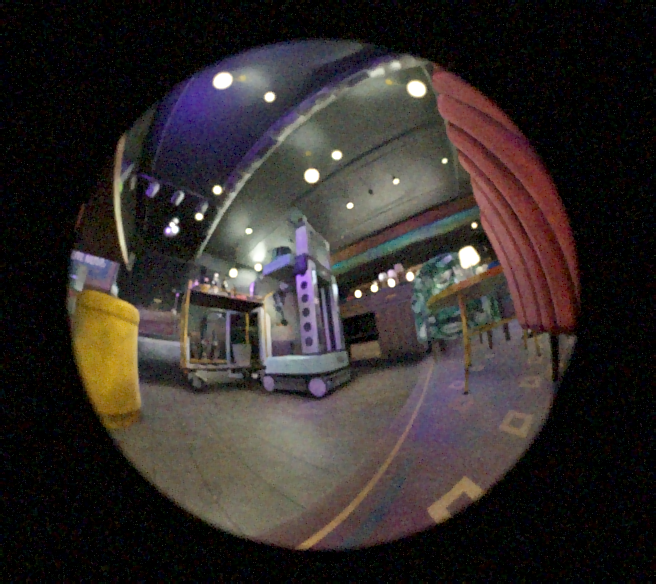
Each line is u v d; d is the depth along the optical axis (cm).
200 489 10.6
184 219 321.5
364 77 87.3
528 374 25.3
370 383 107.2
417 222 428.5
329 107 158.6
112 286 74.3
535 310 15.1
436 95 95.4
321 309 250.4
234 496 12.2
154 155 132.7
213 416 51.9
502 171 11.8
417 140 199.2
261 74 82.4
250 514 8.7
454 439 21.6
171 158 161.9
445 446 20.8
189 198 270.5
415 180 307.9
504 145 7.6
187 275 412.0
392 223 467.2
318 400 83.4
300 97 136.5
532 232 10.8
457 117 12.7
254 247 493.0
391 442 30.8
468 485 7.0
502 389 29.7
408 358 166.7
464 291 53.8
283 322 381.2
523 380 24.9
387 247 488.9
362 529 6.3
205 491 10.7
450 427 27.3
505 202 15.8
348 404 70.9
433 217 396.6
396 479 16.5
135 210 215.3
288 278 139.6
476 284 46.2
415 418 40.3
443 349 146.0
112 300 25.3
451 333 108.6
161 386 79.0
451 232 504.9
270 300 651.0
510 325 148.7
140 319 246.9
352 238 531.9
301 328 108.9
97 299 19.3
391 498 11.8
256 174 271.3
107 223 22.9
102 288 63.2
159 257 341.3
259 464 25.1
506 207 16.1
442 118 141.8
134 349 34.3
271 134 173.8
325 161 267.5
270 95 116.4
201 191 266.8
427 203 378.4
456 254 146.1
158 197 225.5
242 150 211.6
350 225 469.1
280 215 399.2
